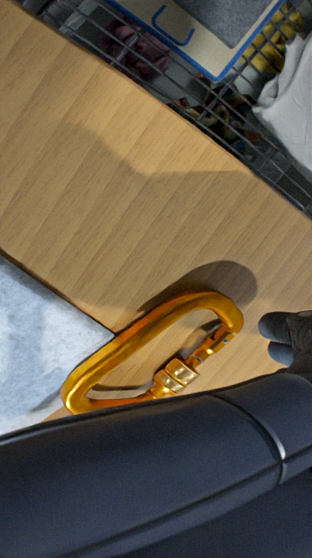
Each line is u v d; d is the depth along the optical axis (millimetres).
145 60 334
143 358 200
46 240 149
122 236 161
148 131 144
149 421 54
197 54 344
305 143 418
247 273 201
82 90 127
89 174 143
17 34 110
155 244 170
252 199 180
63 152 135
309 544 51
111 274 168
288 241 203
